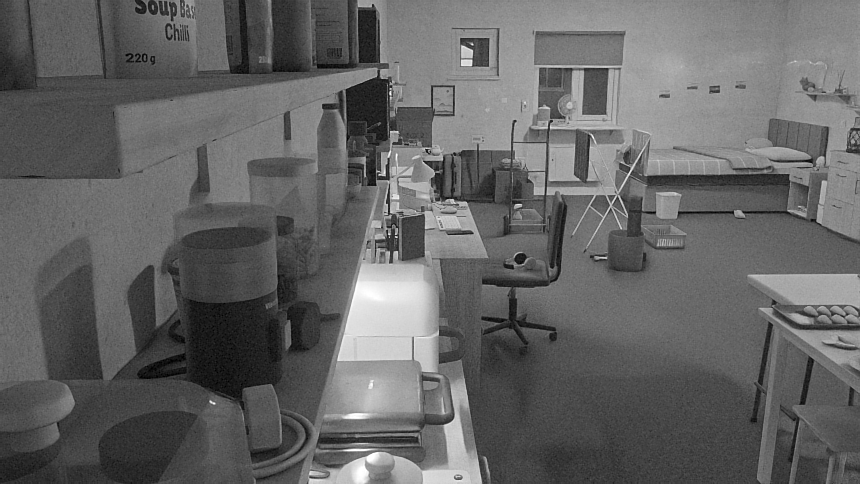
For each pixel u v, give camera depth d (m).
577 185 9.550
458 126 9.329
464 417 1.696
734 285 5.686
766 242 7.057
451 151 9.403
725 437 3.374
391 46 9.074
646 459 3.185
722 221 7.989
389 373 1.646
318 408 0.677
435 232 4.162
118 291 0.757
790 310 2.857
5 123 0.213
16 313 0.562
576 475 3.059
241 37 0.770
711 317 4.968
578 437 3.370
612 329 4.738
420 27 9.029
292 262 1.071
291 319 0.797
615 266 6.068
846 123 7.872
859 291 3.167
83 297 0.676
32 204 0.586
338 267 1.142
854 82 7.727
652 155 8.709
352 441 1.478
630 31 9.103
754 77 9.276
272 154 1.594
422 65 9.138
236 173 1.267
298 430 0.624
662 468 3.114
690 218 8.139
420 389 1.575
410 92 9.213
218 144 1.149
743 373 4.072
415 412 1.465
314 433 0.618
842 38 7.940
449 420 1.500
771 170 8.169
